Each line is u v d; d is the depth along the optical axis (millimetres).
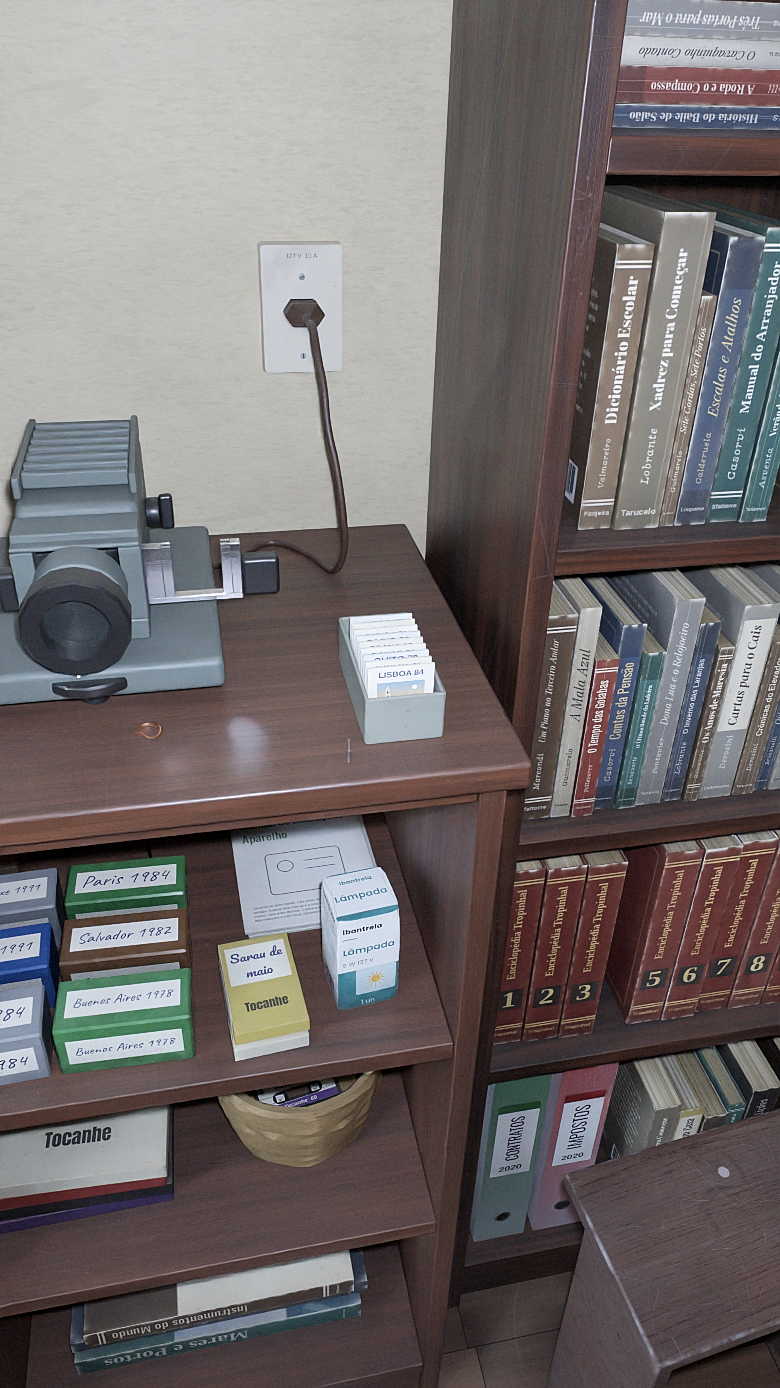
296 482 1036
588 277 646
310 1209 1070
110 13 792
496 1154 1251
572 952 1073
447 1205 1041
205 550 904
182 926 933
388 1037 903
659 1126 1305
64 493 763
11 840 655
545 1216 1361
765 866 1063
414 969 971
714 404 753
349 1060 883
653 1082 1314
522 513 760
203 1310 1210
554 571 763
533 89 663
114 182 855
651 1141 1322
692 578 954
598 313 718
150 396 959
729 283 704
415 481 1063
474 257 822
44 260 877
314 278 920
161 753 710
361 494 1058
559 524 741
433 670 724
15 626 778
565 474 720
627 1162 1041
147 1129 1058
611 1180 1024
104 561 711
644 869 1077
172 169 859
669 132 641
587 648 853
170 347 938
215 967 966
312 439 1015
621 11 568
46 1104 837
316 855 1092
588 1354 1110
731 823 965
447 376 937
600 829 941
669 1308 921
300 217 900
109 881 980
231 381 967
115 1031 841
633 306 702
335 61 841
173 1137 1108
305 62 837
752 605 866
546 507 731
